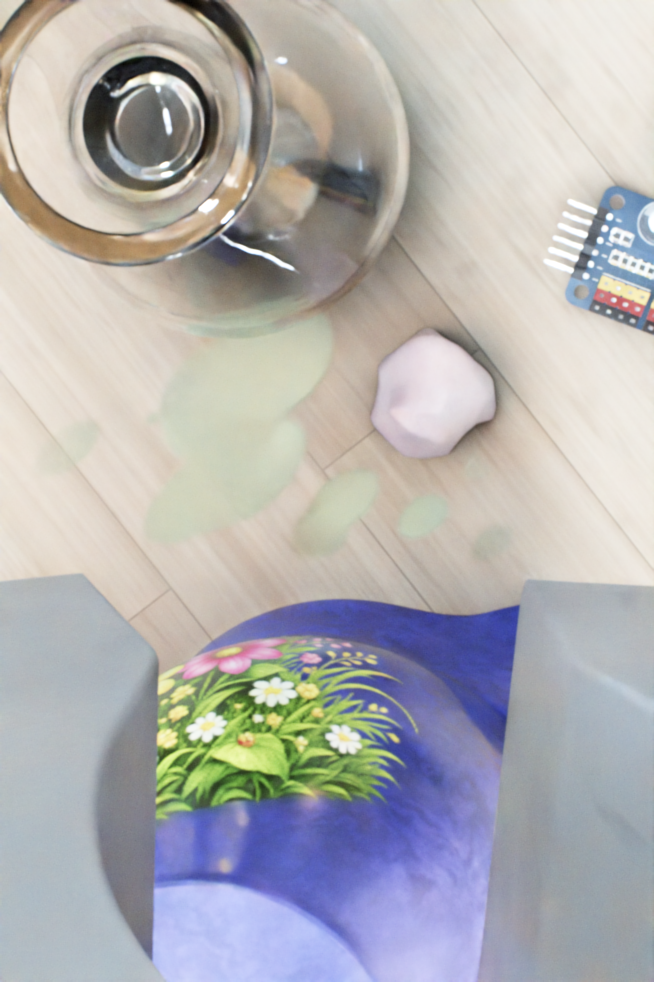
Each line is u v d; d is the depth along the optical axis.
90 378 0.368
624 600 0.128
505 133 0.350
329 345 0.360
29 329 0.368
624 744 0.106
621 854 0.108
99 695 0.100
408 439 0.346
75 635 0.113
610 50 0.346
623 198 0.346
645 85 0.345
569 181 0.350
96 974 0.072
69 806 0.085
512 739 0.138
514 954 0.130
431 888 0.258
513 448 0.358
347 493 0.363
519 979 0.127
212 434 0.365
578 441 0.356
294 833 0.255
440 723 0.292
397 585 0.364
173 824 0.257
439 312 0.356
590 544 0.358
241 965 0.249
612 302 0.346
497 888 0.142
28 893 0.077
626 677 0.108
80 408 0.369
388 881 0.254
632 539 0.357
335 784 0.264
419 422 0.339
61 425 0.370
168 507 0.368
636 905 0.107
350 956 0.245
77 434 0.370
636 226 0.346
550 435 0.356
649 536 0.356
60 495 0.372
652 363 0.352
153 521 0.369
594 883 0.111
